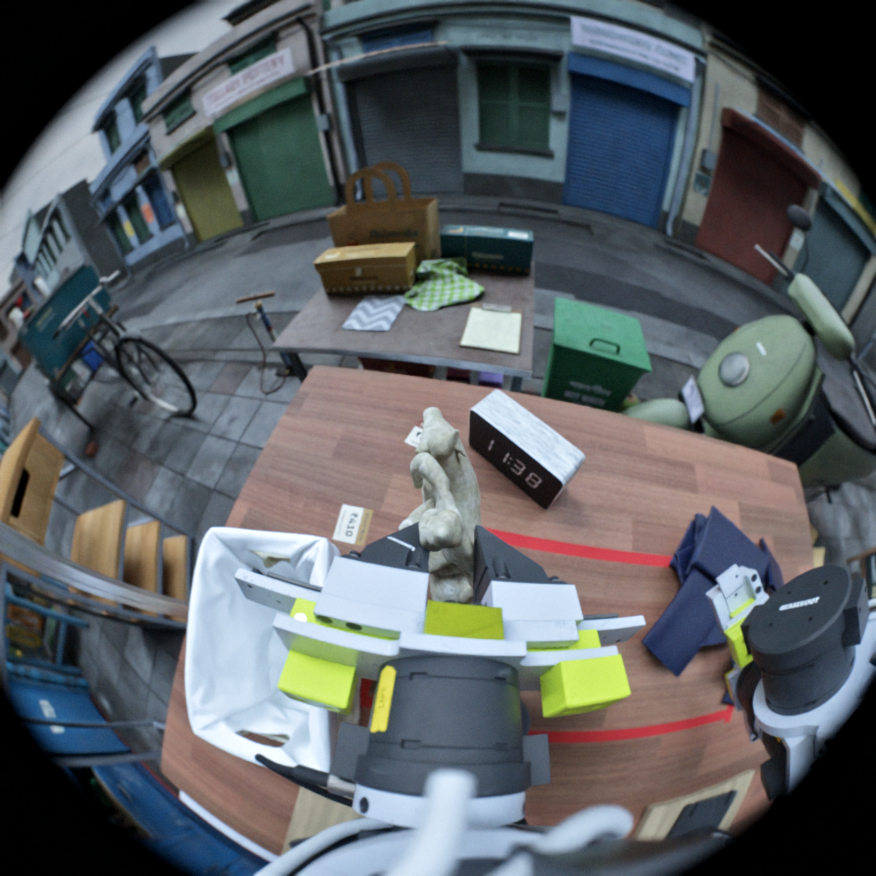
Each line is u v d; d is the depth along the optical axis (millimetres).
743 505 350
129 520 1214
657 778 147
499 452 400
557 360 979
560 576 345
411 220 698
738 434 634
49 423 2052
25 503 281
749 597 127
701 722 179
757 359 545
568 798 166
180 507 1261
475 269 816
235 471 1365
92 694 517
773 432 524
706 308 2012
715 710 182
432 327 663
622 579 330
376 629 100
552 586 126
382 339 652
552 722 241
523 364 582
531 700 262
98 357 2397
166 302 3016
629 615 302
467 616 99
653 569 330
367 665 99
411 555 146
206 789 145
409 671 84
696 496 376
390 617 104
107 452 1541
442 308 704
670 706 214
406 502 418
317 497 429
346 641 93
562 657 94
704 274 2498
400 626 101
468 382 989
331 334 682
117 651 756
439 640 89
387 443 472
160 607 233
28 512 286
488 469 437
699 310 1975
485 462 443
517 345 608
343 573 119
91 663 646
